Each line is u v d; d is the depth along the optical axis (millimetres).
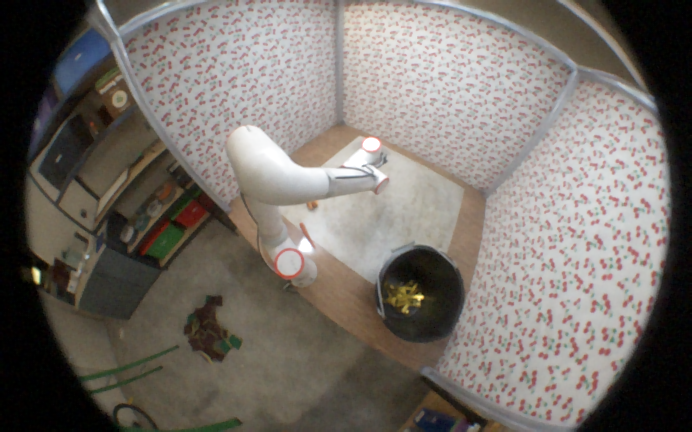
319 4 555
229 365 783
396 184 1040
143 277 873
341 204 938
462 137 893
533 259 353
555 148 377
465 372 305
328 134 1355
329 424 570
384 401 711
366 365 917
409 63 765
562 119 324
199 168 640
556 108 342
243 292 1201
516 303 326
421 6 454
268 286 1262
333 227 854
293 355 939
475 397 174
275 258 545
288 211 900
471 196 1012
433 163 1186
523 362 155
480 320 441
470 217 909
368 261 754
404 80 869
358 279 706
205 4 205
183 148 518
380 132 1302
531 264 352
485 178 954
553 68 247
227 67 486
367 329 576
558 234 276
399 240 819
